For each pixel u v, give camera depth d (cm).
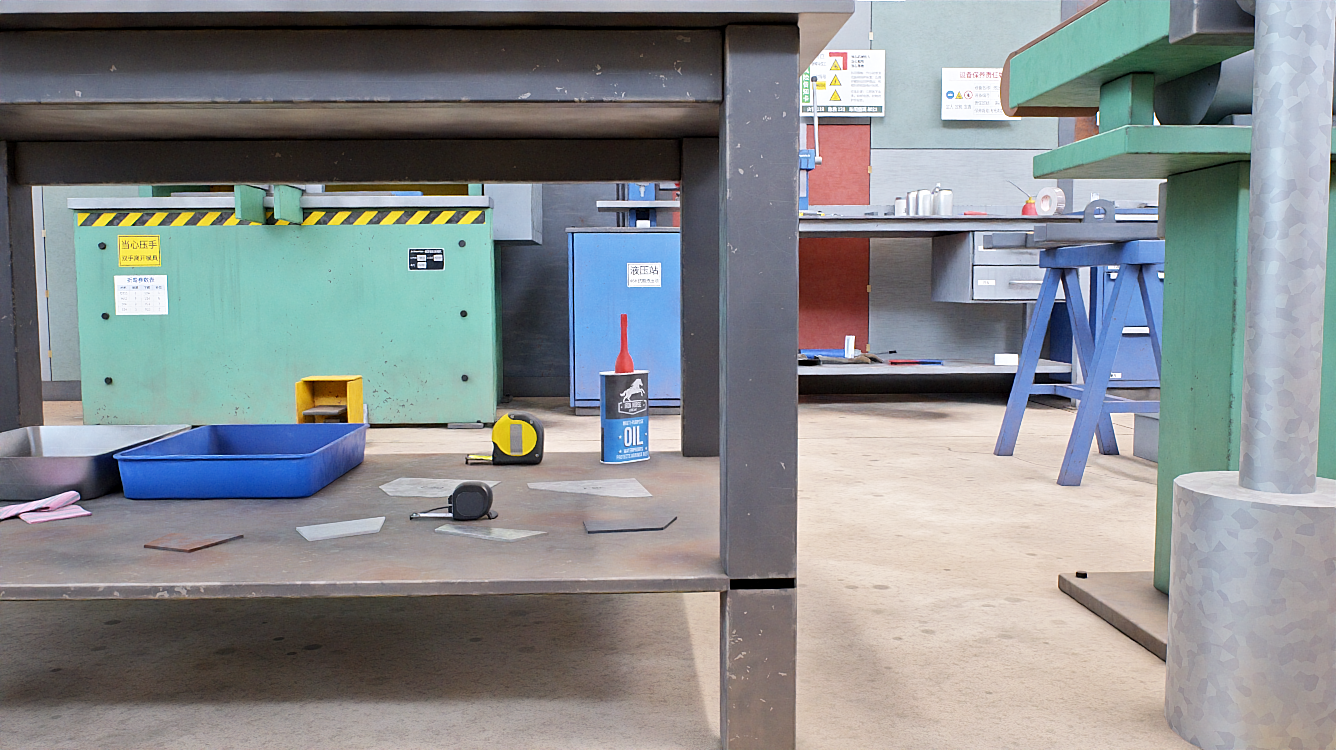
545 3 102.3
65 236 495.9
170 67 107.3
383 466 182.5
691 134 184.2
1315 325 113.1
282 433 188.0
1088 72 148.9
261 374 390.6
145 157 185.6
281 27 107.5
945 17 502.5
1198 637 116.4
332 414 334.1
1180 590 119.6
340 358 391.1
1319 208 112.0
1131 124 148.4
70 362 500.8
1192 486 119.2
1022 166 509.5
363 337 390.8
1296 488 114.3
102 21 104.2
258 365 390.3
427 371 392.7
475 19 105.1
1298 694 109.4
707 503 149.5
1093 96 167.1
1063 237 266.9
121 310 386.8
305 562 117.8
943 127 506.7
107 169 185.6
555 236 504.3
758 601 112.0
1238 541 111.8
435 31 108.0
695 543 125.9
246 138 184.9
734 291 109.3
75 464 152.0
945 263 473.1
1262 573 110.2
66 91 107.2
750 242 108.9
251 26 107.0
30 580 110.5
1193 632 117.0
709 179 187.5
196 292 387.3
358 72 108.1
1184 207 158.8
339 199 383.0
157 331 387.9
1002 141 508.2
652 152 188.8
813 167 463.7
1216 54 136.8
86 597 109.5
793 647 112.6
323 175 187.0
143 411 390.1
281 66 107.7
